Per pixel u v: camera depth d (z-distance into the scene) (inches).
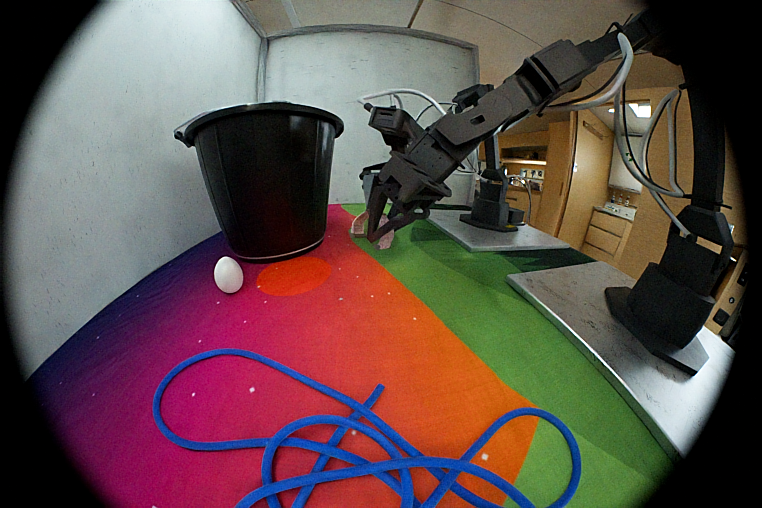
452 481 2.06
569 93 33.98
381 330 7.32
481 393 4.42
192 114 12.51
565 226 59.23
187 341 5.45
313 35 21.31
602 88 2.46
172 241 12.83
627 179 40.02
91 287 4.38
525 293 8.61
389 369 5.61
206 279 10.12
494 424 3.27
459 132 5.68
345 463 2.84
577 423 2.42
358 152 33.26
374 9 21.65
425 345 6.52
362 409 3.93
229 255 13.82
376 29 21.17
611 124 35.75
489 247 14.68
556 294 7.87
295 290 9.76
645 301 3.86
